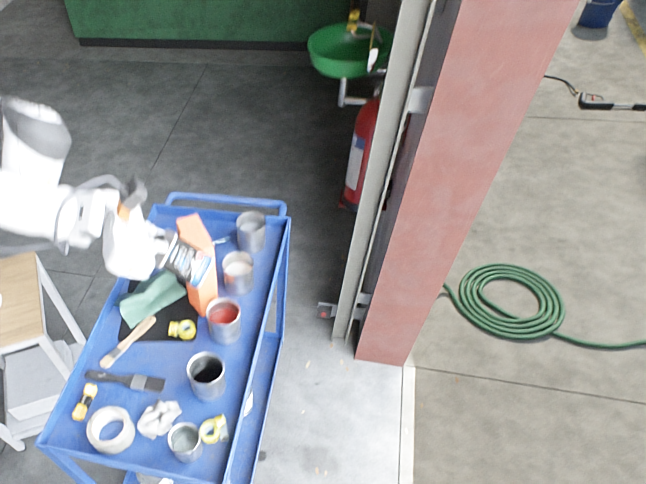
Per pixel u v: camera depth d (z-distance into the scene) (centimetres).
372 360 198.6
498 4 89.2
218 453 103.3
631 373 186.4
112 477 180.6
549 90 306.0
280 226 143.2
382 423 183.5
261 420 174.2
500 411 182.1
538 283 215.1
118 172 295.7
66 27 435.3
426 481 169.3
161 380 114.1
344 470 174.2
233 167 288.1
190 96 343.2
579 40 339.4
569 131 279.3
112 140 317.6
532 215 241.8
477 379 190.9
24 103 75.7
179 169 291.8
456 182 121.6
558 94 302.4
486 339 201.4
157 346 121.5
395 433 180.7
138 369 117.9
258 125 312.4
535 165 264.2
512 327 201.3
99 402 113.4
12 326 139.6
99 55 395.0
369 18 311.1
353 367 199.2
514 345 198.5
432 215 131.7
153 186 284.2
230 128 313.3
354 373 197.5
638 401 179.5
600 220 235.5
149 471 99.8
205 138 309.1
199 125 318.8
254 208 264.2
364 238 156.8
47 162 74.0
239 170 285.8
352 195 170.0
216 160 293.9
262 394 180.4
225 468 101.2
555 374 189.1
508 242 232.5
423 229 136.4
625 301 206.3
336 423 185.2
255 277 132.4
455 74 100.9
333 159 283.8
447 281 221.6
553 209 242.9
